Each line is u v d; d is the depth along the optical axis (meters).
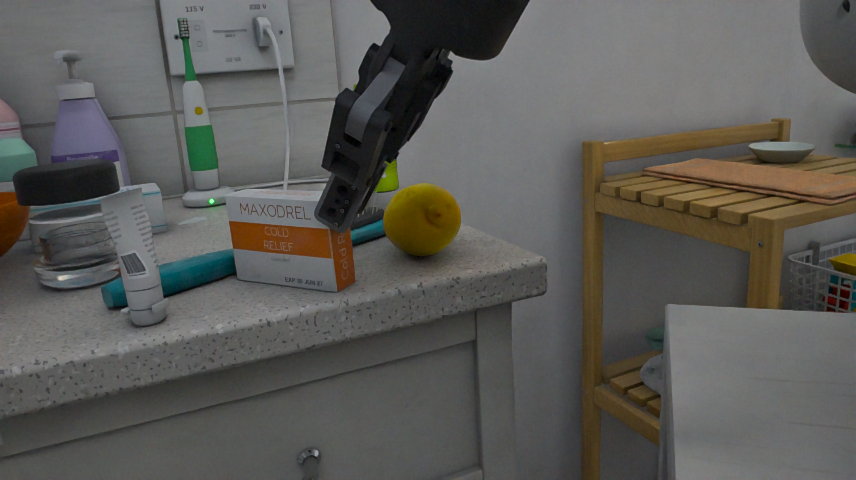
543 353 1.051
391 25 0.280
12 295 0.412
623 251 1.077
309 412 0.409
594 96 0.982
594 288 0.988
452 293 0.395
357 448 0.430
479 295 0.404
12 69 0.650
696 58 1.054
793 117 1.189
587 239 0.978
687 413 0.275
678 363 0.322
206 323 0.342
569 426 1.113
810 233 1.288
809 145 1.019
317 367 0.397
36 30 0.652
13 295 0.412
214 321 0.344
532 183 0.968
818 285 1.312
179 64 0.709
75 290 0.414
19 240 0.571
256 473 0.402
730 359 0.322
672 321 0.373
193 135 0.664
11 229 0.459
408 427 0.444
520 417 1.060
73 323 0.354
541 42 0.922
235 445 0.392
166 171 0.738
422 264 0.422
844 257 1.251
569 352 1.075
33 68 0.658
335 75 0.797
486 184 0.934
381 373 0.425
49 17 0.654
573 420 1.114
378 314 0.376
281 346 0.355
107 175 0.416
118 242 0.325
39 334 0.340
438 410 0.451
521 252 0.435
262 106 0.769
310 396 0.407
